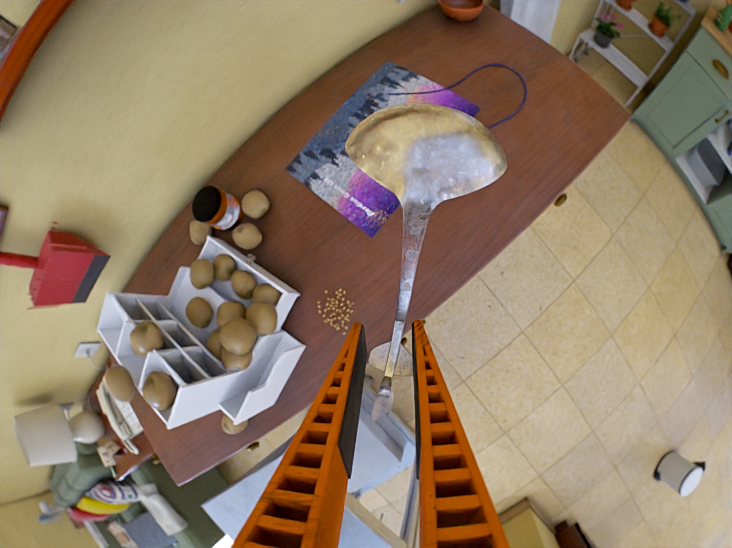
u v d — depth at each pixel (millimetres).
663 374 931
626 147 1105
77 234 399
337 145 498
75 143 286
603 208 1121
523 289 1181
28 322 388
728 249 788
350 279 464
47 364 512
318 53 486
